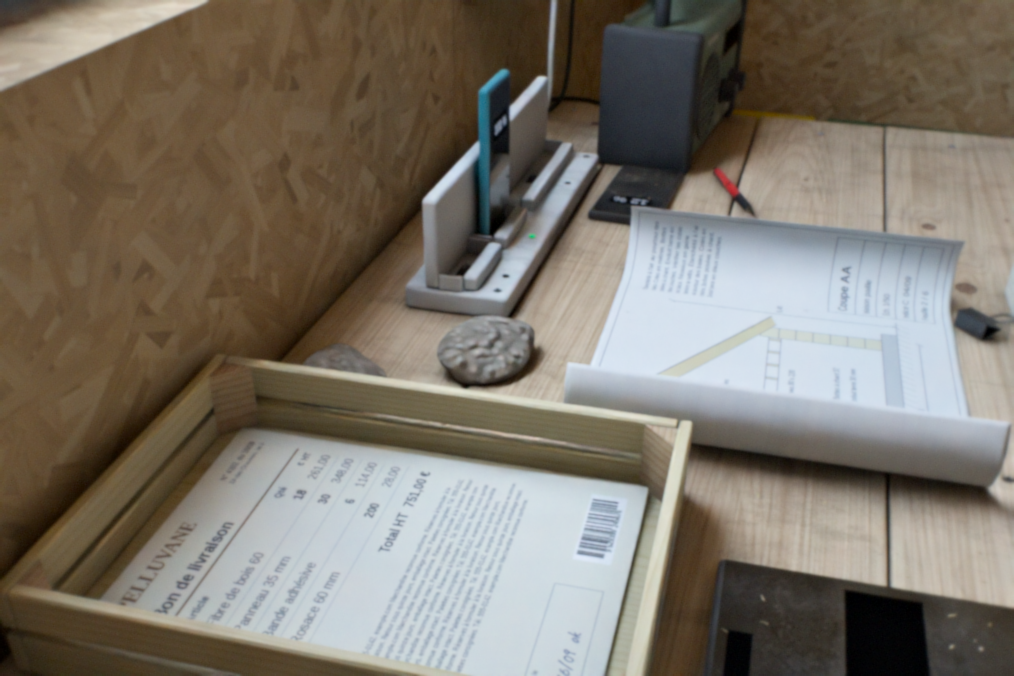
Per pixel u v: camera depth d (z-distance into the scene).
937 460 0.723
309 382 0.764
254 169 0.812
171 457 0.729
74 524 0.623
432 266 0.942
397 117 1.075
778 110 2.277
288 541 0.679
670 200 1.191
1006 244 1.100
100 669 0.584
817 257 1.000
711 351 0.911
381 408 0.761
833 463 0.760
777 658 0.600
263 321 0.867
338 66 0.924
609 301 0.987
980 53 2.111
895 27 2.129
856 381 0.873
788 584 0.651
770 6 2.174
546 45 1.607
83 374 0.650
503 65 1.406
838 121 2.185
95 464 0.677
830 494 0.747
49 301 0.609
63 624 0.570
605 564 0.663
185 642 0.553
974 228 1.134
